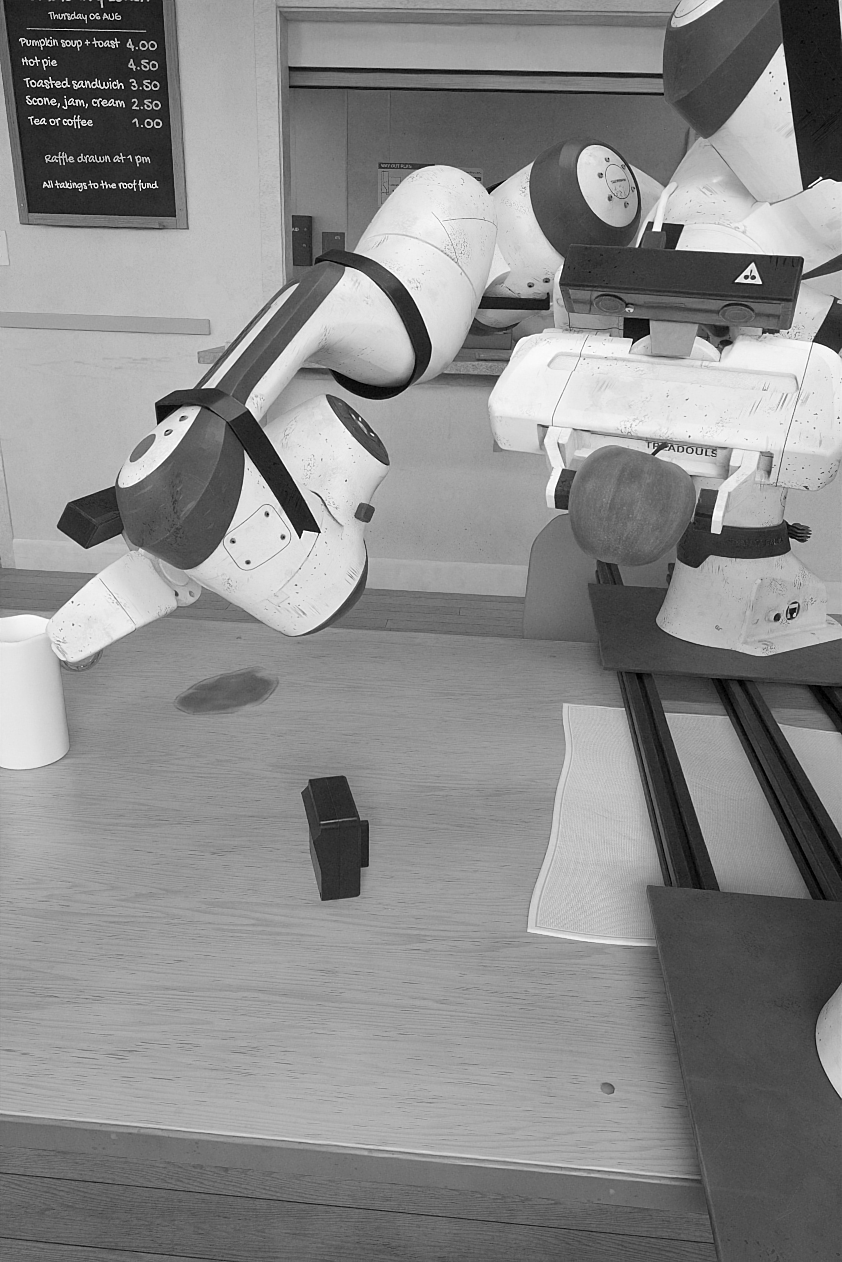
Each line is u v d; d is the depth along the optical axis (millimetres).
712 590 1047
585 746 895
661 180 6607
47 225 3210
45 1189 1213
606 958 617
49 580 3557
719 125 509
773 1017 523
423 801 795
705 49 480
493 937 633
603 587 1252
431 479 3427
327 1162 479
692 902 618
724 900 621
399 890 678
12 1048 531
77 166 3121
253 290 3233
